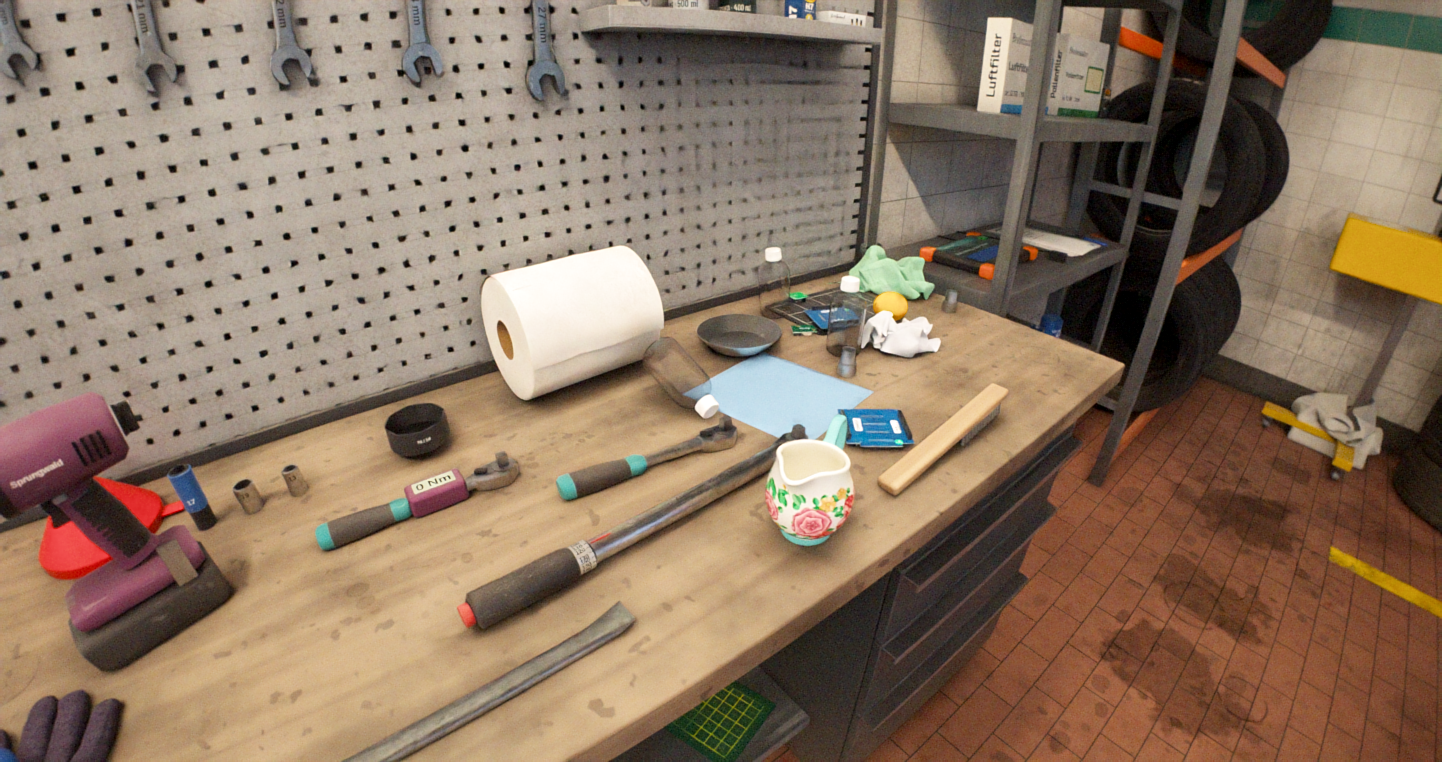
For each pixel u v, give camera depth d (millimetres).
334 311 772
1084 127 1189
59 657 428
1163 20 1923
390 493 683
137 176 571
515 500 679
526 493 691
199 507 591
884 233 1510
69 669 419
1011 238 1162
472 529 633
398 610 528
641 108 966
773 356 1013
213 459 726
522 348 799
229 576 546
